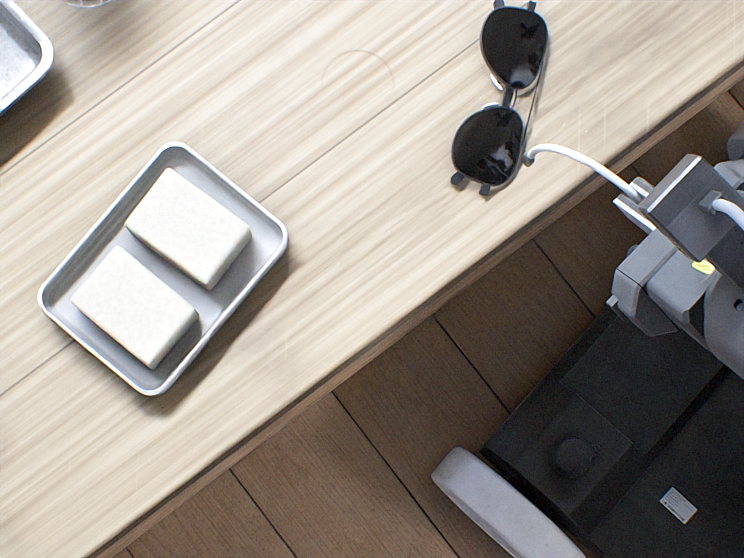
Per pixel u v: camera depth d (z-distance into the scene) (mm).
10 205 1229
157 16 1249
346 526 2043
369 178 1231
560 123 1237
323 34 1247
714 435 1887
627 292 1030
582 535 1900
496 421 2060
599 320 1896
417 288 1220
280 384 1210
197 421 1207
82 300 1180
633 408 1870
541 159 1233
